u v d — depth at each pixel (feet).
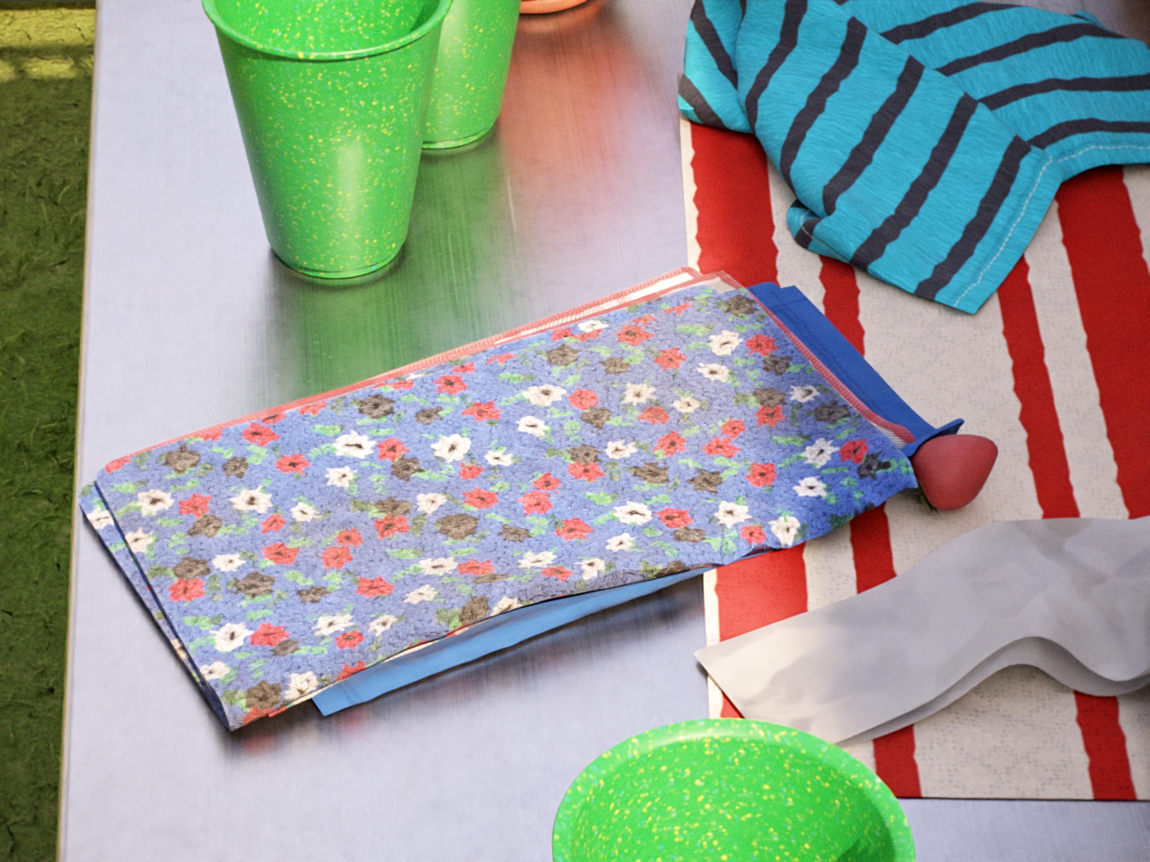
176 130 3.668
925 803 2.789
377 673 2.899
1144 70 3.715
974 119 3.590
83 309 3.388
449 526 3.027
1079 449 3.198
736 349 3.262
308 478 3.085
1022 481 3.155
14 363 8.107
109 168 3.601
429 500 3.060
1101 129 3.611
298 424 3.155
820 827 2.389
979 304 3.383
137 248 3.472
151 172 3.595
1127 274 3.451
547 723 2.865
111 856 2.724
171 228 3.504
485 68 3.570
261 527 3.023
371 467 3.100
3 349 8.155
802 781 2.381
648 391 3.205
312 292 3.408
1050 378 3.295
